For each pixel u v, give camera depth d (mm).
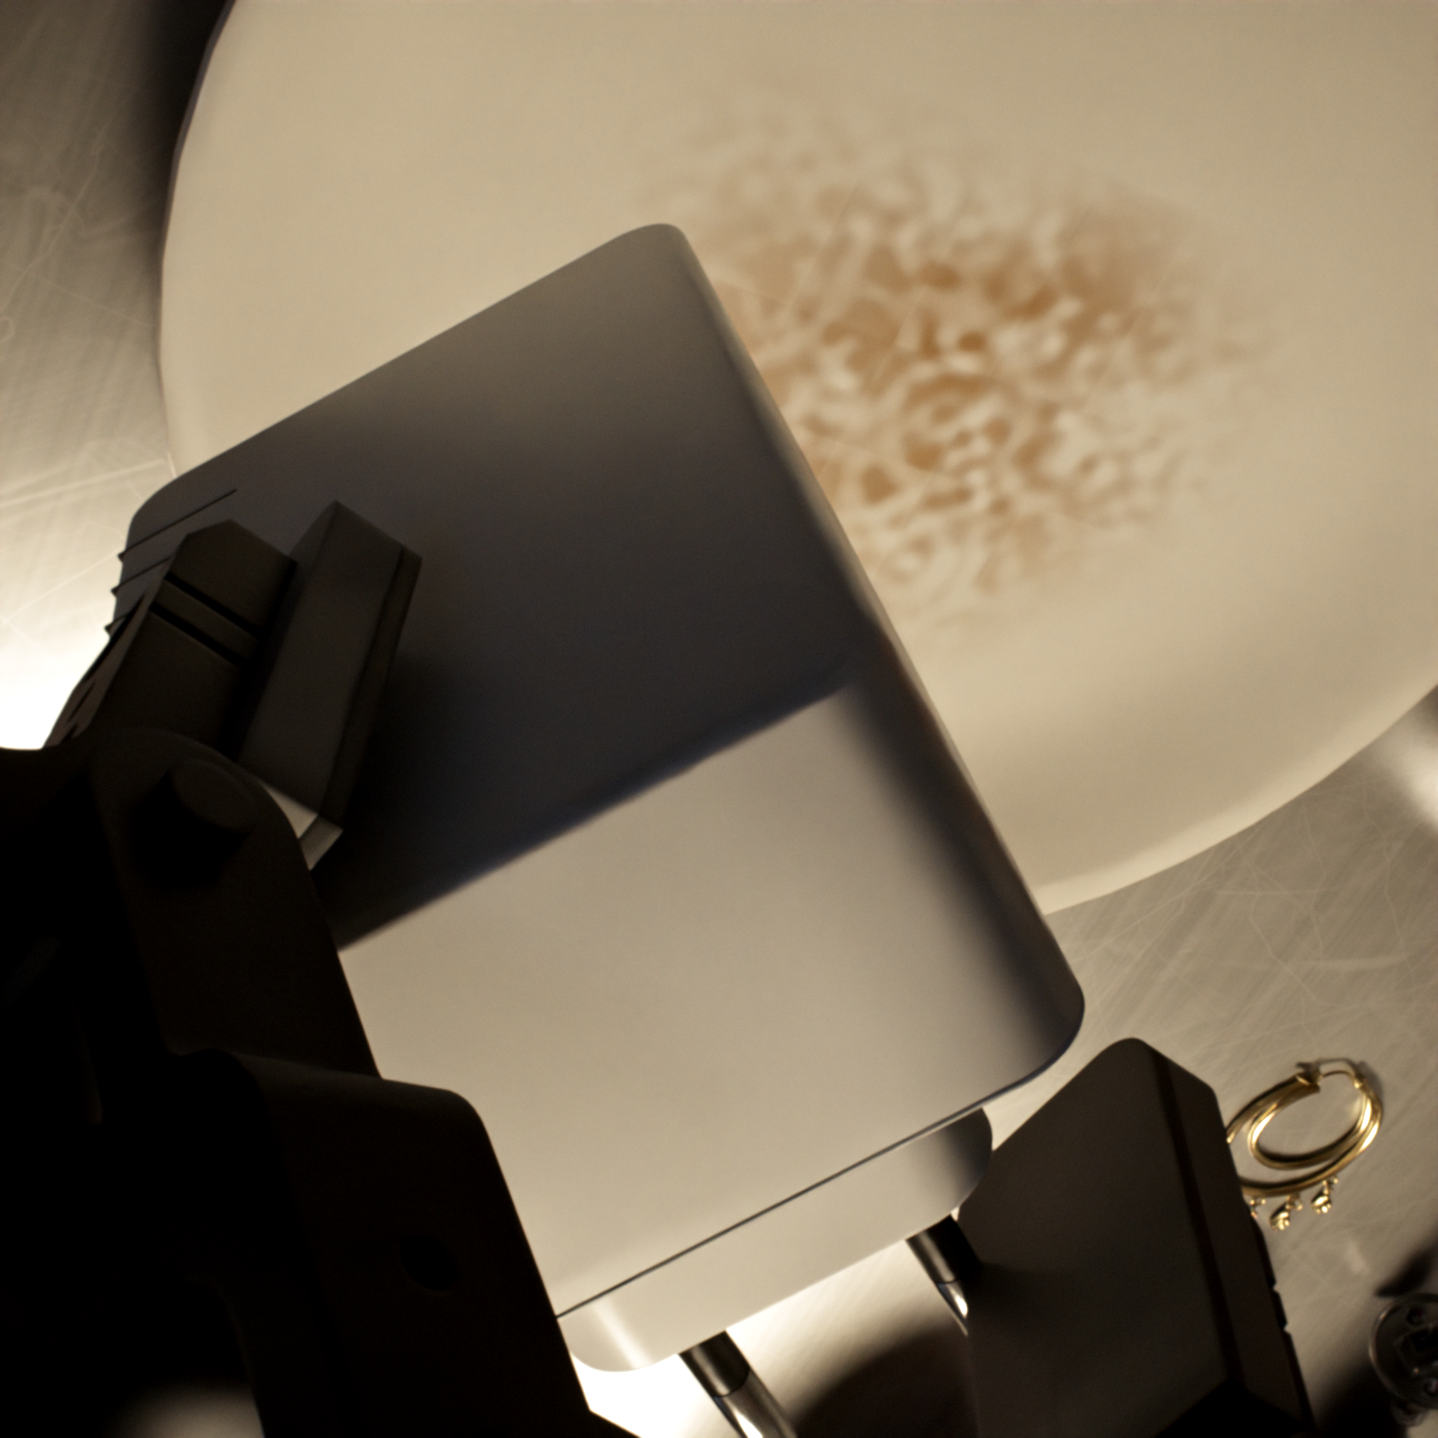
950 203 285
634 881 131
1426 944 411
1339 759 346
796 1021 138
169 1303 97
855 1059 140
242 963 108
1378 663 340
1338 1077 426
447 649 153
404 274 269
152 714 127
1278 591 335
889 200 282
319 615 138
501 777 136
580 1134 139
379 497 182
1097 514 319
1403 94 293
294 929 112
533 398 184
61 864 110
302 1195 91
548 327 196
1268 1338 150
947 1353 444
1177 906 387
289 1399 87
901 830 133
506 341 198
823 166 277
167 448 266
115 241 270
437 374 199
